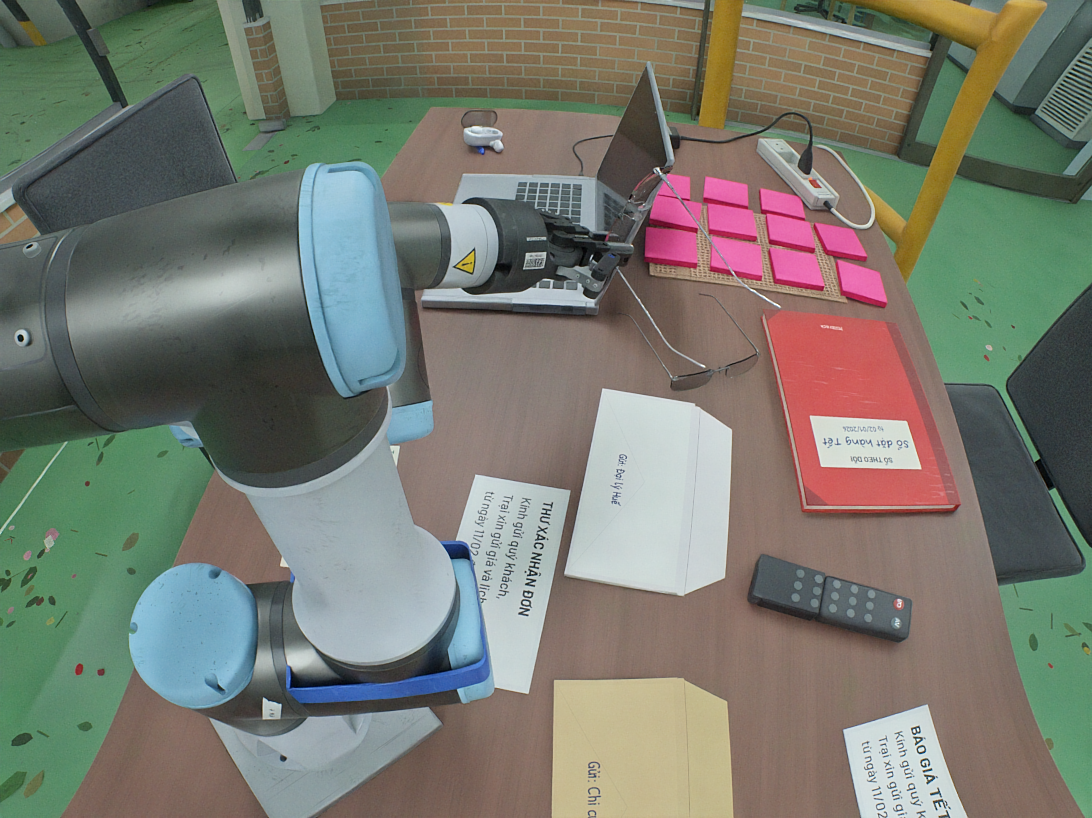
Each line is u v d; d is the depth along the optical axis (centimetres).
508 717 46.7
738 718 46.0
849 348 71.8
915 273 206.7
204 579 31.1
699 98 278.3
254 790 39.7
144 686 45.8
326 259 15.1
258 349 15.5
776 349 71.5
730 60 144.5
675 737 44.8
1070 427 87.4
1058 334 90.6
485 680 31.5
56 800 94.8
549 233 49.5
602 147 106.9
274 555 55.8
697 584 54.3
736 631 51.2
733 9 131.9
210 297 14.7
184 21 506.5
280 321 15.3
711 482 61.4
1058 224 244.2
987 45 108.1
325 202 15.3
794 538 57.1
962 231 230.9
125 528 137.1
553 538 57.4
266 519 21.9
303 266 14.9
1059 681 108.3
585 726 45.7
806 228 89.4
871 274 82.9
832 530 57.4
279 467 18.6
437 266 39.9
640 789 42.0
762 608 52.5
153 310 14.5
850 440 62.7
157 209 15.5
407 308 37.8
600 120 114.8
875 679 47.0
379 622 26.9
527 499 60.2
